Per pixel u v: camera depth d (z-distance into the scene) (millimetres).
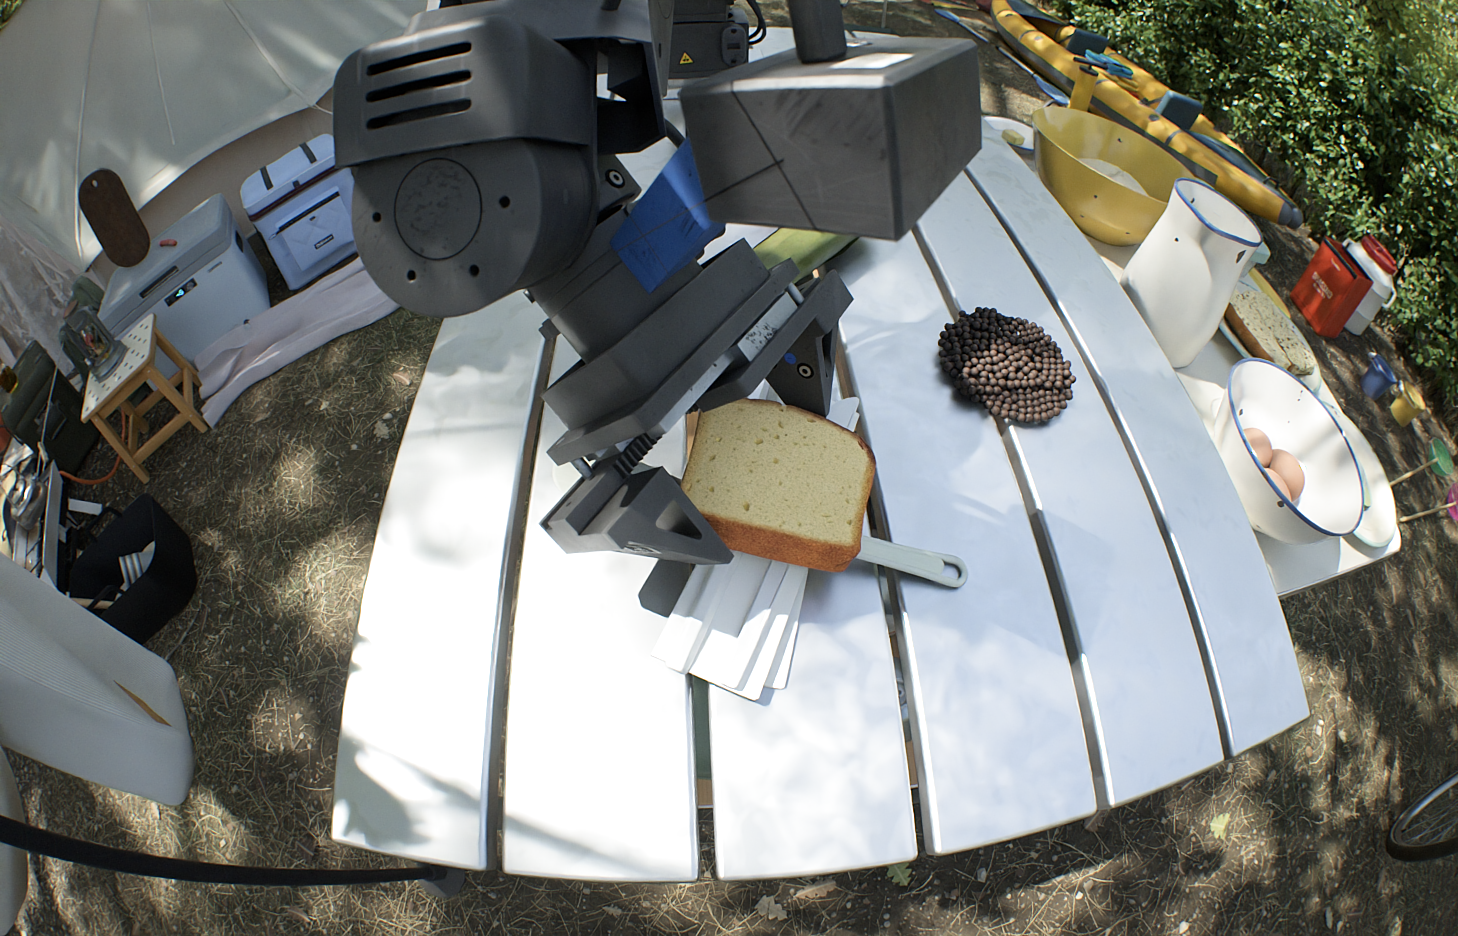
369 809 190
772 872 184
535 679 227
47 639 336
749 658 220
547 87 115
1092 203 516
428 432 300
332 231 1599
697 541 206
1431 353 1253
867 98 83
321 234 1573
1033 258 386
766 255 330
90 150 1090
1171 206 386
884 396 308
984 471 280
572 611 244
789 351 249
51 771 681
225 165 1543
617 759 209
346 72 100
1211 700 204
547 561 257
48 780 663
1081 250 396
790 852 188
